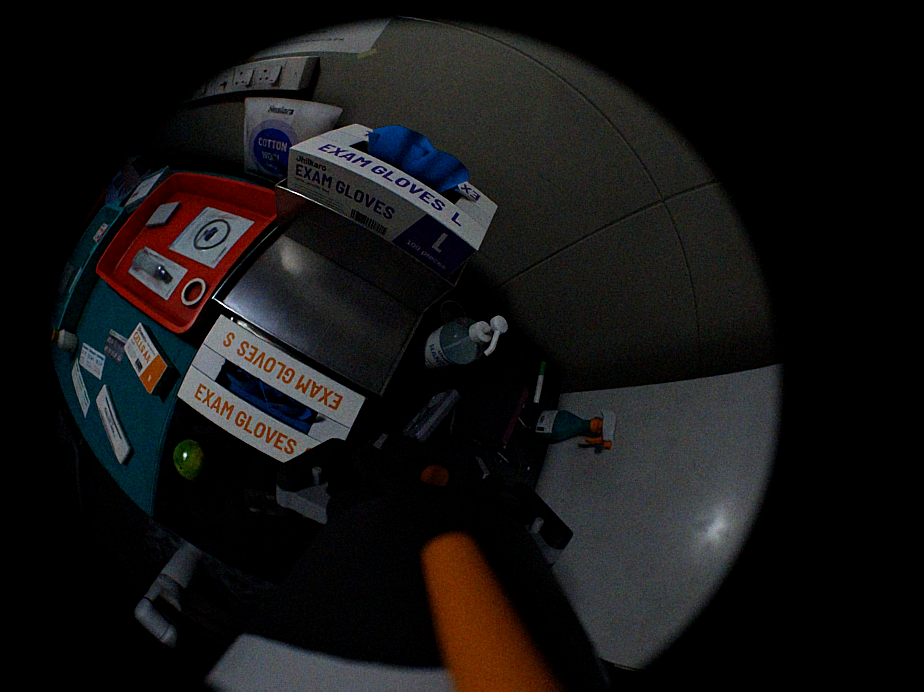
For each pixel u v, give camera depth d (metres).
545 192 0.222
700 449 0.174
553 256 0.324
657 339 0.310
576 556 0.317
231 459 0.261
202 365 0.197
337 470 0.123
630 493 0.295
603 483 0.369
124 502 0.384
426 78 0.094
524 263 0.374
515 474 0.499
